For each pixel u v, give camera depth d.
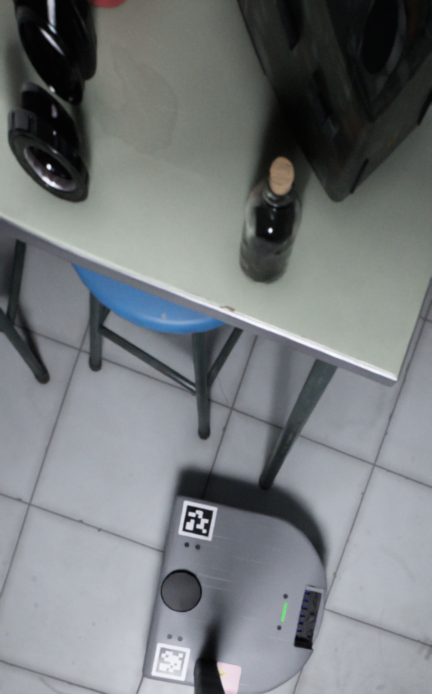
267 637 1.093
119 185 0.449
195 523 1.058
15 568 1.183
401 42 0.382
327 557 1.253
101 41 0.442
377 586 1.272
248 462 1.215
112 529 1.197
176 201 0.455
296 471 1.228
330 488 1.240
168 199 0.454
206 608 1.074
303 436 1.223
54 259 1.136
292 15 0.407
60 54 0.432
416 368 1.236
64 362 1.156
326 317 0.476
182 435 1.195
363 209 0.471
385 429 1.241
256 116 0.456
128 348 1.001
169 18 0.446
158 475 1.197
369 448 1.241
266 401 1.208
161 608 1.066
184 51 0.448
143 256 0.456
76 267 0.728
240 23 0.451
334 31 0.388
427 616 1.291
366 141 0.409
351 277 0.475
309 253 0.470
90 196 0.448
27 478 1.169
